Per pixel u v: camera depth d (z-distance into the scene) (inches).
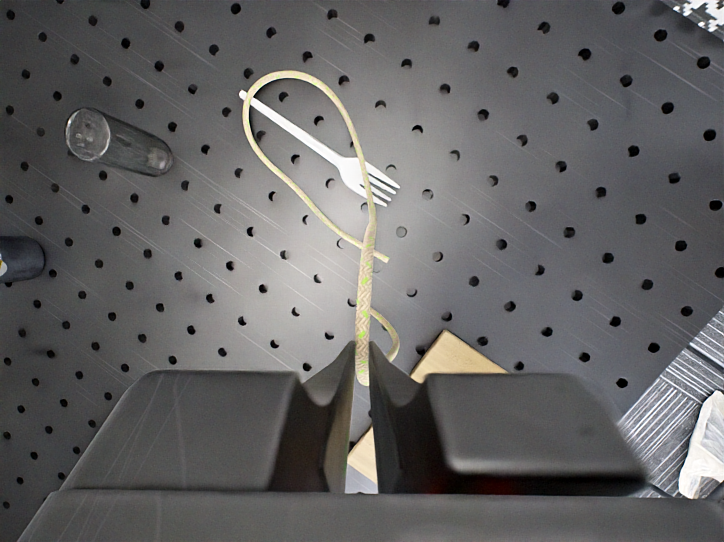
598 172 11.86
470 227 12.59
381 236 13.02
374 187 12.84
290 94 12.84
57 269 14.88
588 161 11.86
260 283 13.82
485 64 11.91
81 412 15.55
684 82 11.25
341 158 12.35
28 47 13.90
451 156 12.84
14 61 14.04
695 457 40.78
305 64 12.65
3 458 16.39
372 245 5.95
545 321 12.63
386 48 12.25
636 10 11.19
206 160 13.52
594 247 12.15
